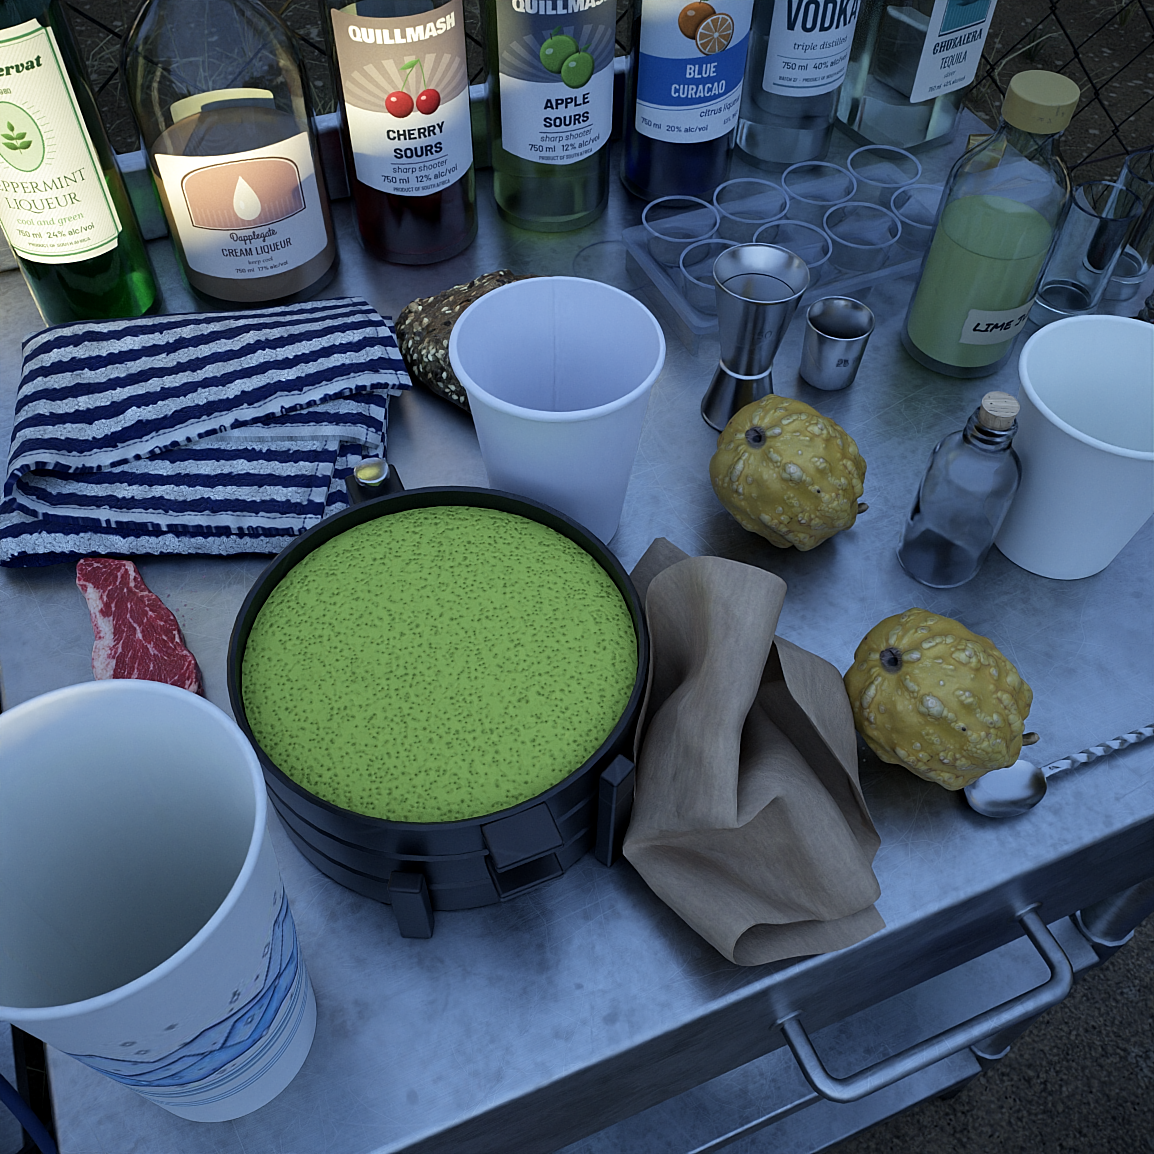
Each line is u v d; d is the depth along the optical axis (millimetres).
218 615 511
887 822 453
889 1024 813
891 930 426
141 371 567
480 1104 385
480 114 708
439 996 407
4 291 652
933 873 440
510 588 444
